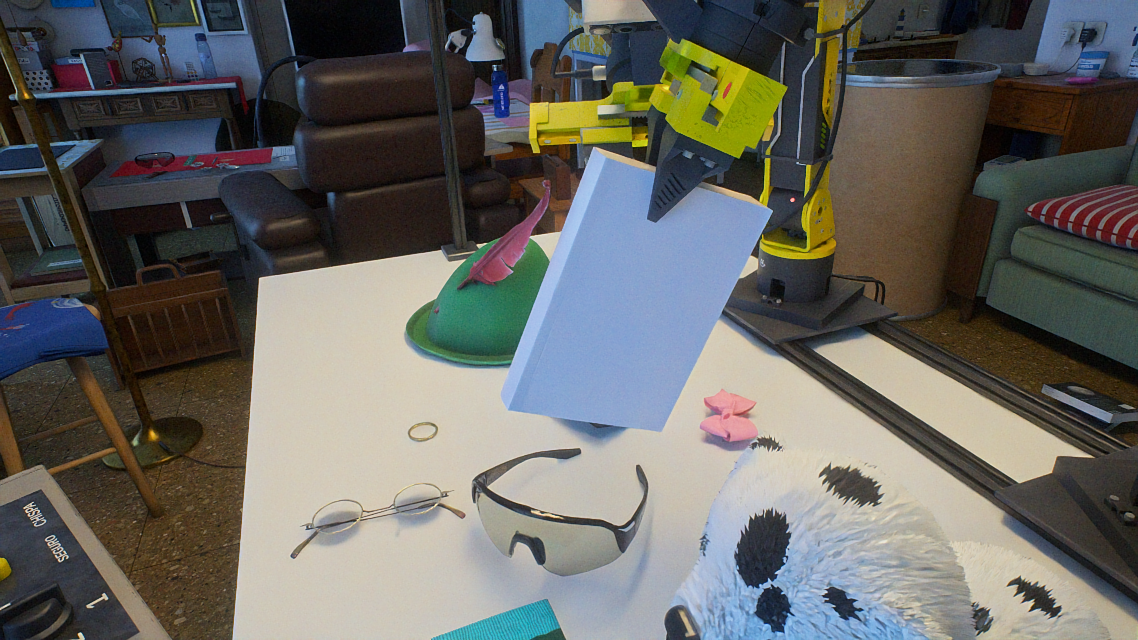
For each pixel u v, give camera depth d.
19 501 0.780
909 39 4.679
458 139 2.208
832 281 0.959
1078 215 2.239
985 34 5.188
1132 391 2.234
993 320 2.710
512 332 0.873
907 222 2.569
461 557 0.575
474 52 2.883
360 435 0.739
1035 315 2.390
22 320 1.681
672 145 0.389
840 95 0.786
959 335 2.610
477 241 2.490
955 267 2.620
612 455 0.690
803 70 0.775
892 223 2.581
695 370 0.835
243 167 2.909
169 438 2.147
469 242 1.258
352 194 2.137
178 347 2.511
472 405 0.784
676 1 0.391
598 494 0.638
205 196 2.791
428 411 0.776
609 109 0.534
